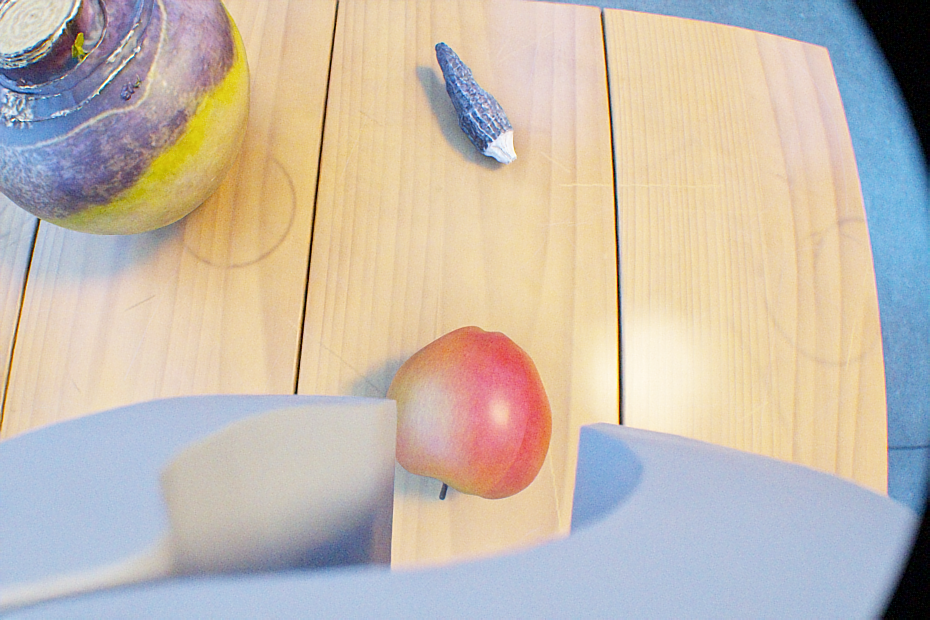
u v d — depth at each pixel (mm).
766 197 256
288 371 250
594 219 258
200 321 257
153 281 263
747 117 265
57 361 257
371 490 80
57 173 170
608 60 276
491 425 174
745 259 250
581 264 254
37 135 165
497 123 249
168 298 260
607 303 249
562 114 270
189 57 174
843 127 262
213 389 250
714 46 275
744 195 257
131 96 166
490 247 258
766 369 239
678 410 238
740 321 244
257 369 251
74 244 269
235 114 197
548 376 244
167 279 262
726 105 267
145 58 166
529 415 179
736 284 248
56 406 252
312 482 67
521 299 252
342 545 74
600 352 245
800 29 1171
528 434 178
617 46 277
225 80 187
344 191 267
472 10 285
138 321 259
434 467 183
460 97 255
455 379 181
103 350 257
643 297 249
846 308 242
